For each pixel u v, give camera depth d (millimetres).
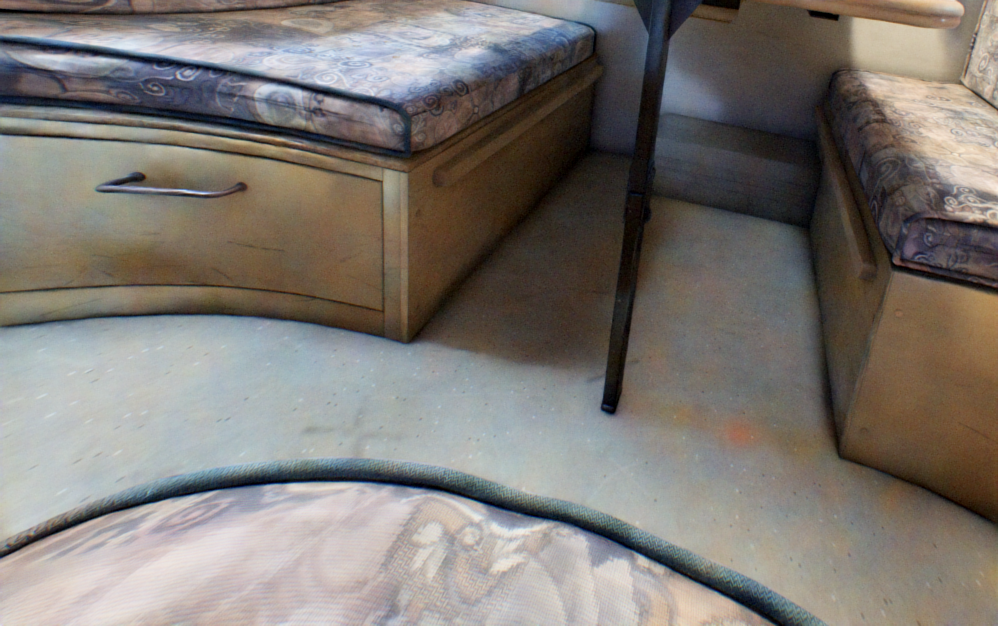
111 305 941
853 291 897
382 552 241
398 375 835
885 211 786
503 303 1016
